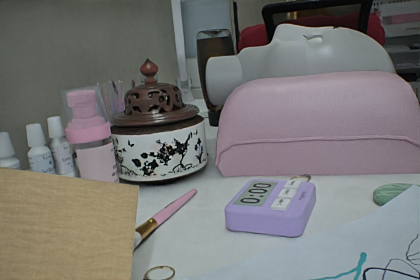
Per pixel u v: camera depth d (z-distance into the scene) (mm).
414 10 4341
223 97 550
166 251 288
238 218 301
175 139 404
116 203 224
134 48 844
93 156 364
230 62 541
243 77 528
